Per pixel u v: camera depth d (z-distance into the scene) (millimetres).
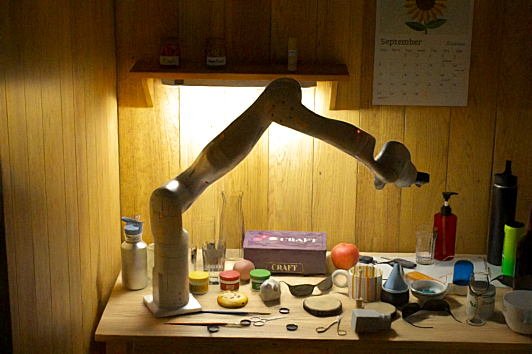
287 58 3084
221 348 2683
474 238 3230
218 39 2967
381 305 2791
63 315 2406
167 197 2667
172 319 2728
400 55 3066
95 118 2771
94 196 2777
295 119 2502
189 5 3046
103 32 2871
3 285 1531
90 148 2706
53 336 2304
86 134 2647
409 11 3029
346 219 3222
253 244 3042
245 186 3200
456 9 3024
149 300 2805
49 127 2226
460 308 2818
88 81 2661
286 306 2817
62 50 2342
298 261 3023
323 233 3141
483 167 3165
